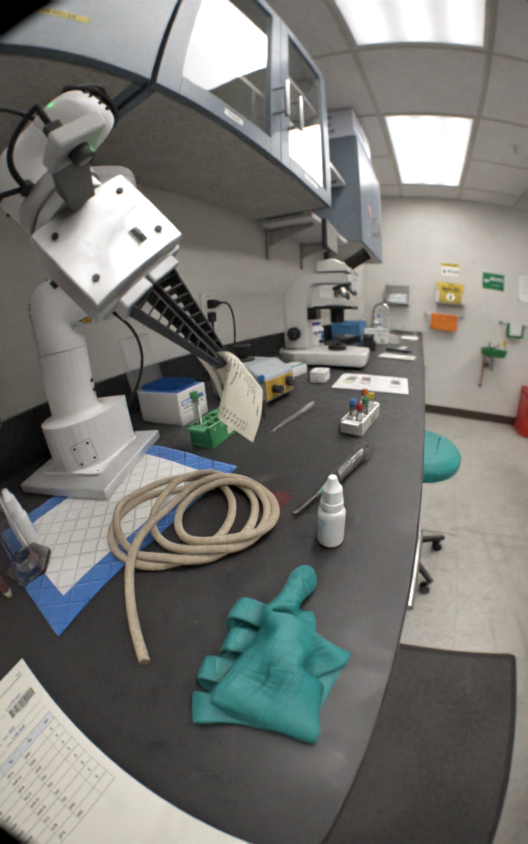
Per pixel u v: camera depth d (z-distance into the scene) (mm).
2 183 72
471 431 2611
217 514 295
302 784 71
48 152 63
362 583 210
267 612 156
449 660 749
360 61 505
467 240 2198
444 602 1008
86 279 144
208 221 719
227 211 780
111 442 368
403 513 288
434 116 852
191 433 441
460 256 2305
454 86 535
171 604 187
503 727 430
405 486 333
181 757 79
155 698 113
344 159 1091
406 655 807
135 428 525
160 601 188
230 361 236
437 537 1263
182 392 512
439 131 996
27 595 155
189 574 218
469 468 1990
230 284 897
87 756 56
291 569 227
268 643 136
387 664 143
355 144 1026
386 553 239
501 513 1481
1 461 314
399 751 466
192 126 287
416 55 390
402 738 509
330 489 228
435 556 1263
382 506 301
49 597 161
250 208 787
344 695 126
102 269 150
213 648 156
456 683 654
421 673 726
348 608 189
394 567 223
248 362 633
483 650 753
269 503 300
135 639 145
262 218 908
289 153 500
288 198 720
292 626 147
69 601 164
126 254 160
